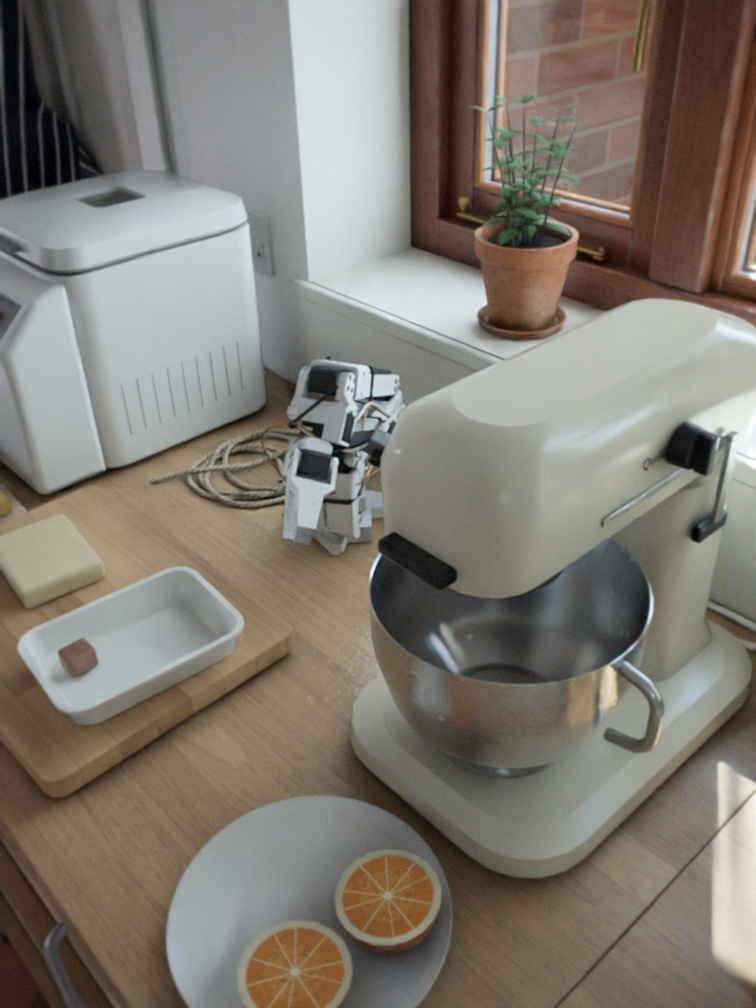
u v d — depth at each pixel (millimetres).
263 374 1292
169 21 1264
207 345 1194
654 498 658
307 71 1128
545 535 571
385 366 1212
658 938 655
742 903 675
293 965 603
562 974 635
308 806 735
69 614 864
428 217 1314
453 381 1124
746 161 972
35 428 1082
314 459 881
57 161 1717
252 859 706
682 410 636
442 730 659
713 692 798
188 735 822
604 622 763
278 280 1316
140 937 666
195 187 1178
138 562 983
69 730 791
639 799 731
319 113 1164
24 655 820
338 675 879
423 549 599
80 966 1046
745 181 981
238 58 1185
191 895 675
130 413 1157
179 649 868
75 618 867
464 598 813
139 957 654
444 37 1181
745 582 919
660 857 708
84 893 696
